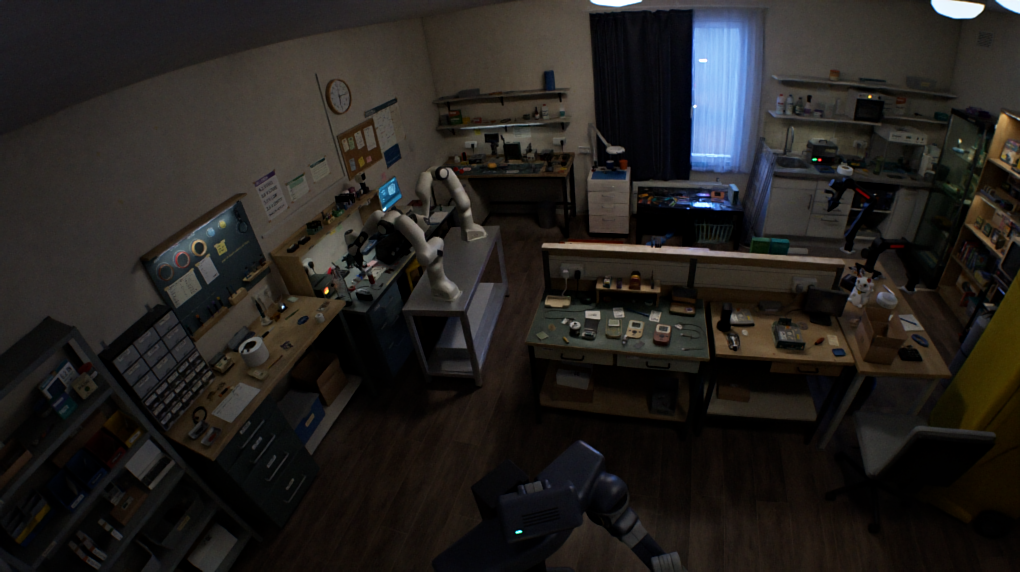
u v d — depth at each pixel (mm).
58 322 1402
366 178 3861
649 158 4565
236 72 2384
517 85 4624
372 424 3022
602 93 4323
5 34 330
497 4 4150
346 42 3355
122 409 1843
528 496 870
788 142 3945
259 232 2745
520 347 3489
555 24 4103
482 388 3179
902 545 1582
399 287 4514
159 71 1689
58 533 1188
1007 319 1437
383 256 3304
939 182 3074
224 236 2452
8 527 1100
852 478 1990
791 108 3596
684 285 2462
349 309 2898
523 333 3628
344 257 3306
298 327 2597
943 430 1253
